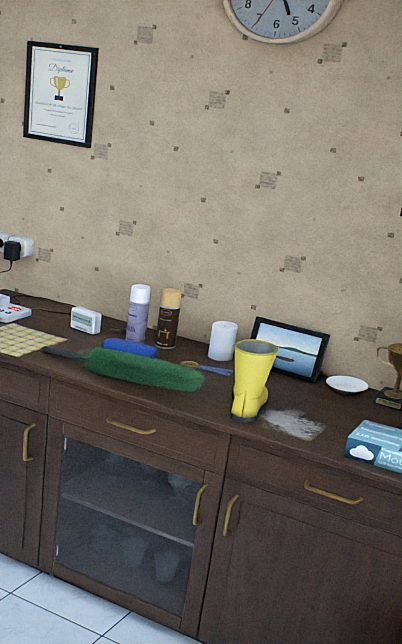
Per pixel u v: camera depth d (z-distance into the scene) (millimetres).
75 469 2547
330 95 2158
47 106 2585
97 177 2585
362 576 1995
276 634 2179
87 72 2479
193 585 2274
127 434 2218
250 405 2040
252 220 2374
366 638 2045
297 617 2129
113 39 2413
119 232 2608
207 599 2265
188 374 2130
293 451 1963
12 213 2794
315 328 2382
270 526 2082
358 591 2014
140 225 2563
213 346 2424
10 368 2360
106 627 2447
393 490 1890
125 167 2525
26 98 2608
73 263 2734
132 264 2621
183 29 2299
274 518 2069
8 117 2681
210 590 2249
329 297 2332
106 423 2242
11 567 2673
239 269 2442
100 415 2244
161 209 2509
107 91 2475
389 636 2010
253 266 2417
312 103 2188
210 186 2406
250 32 2164
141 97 2426
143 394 2166
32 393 2342
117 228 2607
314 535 2026
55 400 2313
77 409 2278
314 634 2119
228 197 2389
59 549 2622
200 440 2106
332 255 2289
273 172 2299
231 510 2132
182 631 2347
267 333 2385
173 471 2185
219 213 2418
